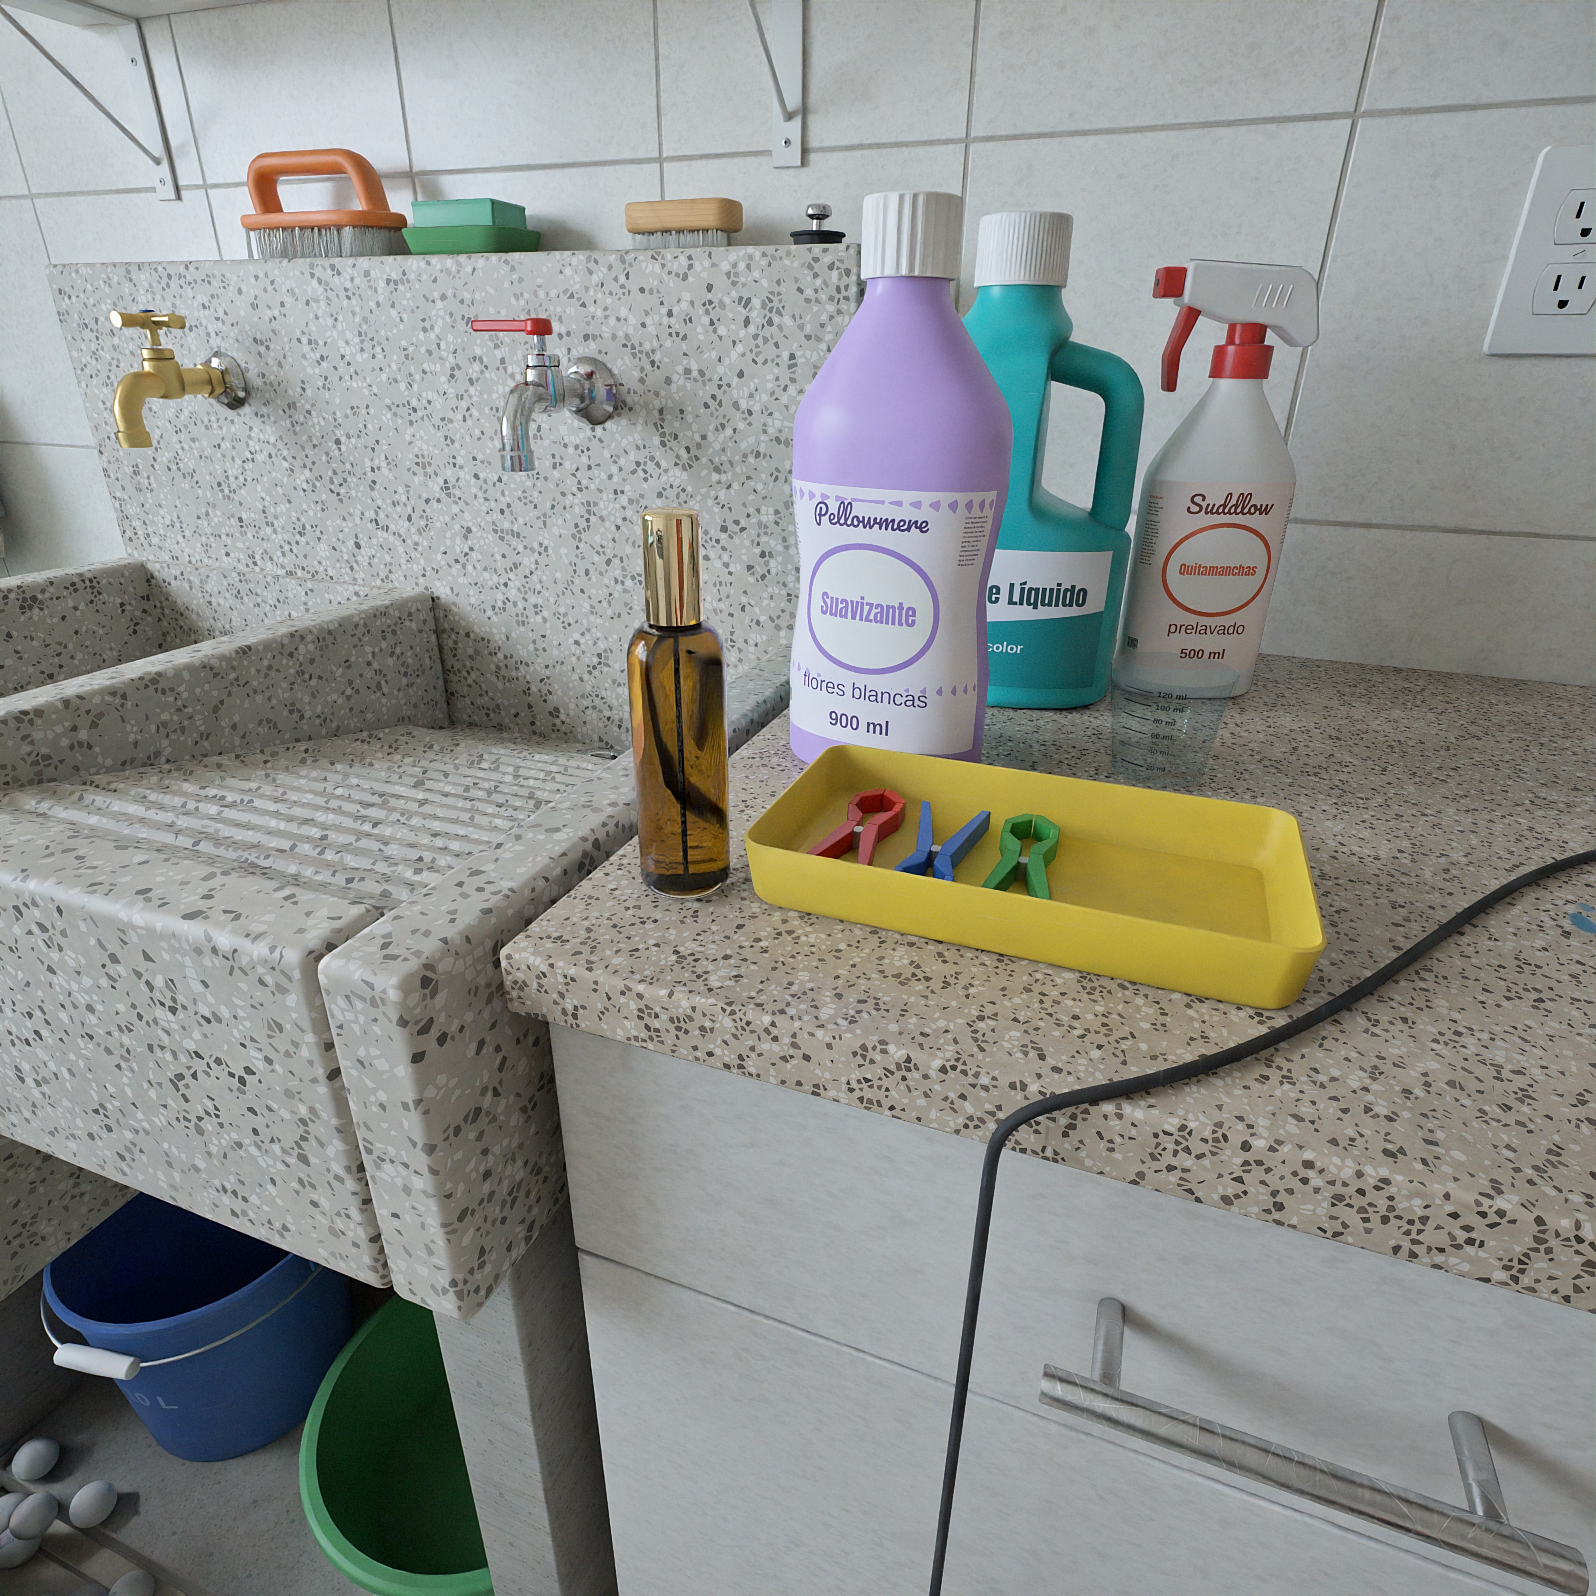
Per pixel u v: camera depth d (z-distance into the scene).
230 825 0.543
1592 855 0.431
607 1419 0.500
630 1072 0.387
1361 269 0.634
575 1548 0.582
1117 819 0.438
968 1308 0.328
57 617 0.948
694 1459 0.484
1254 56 0.612
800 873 0.374
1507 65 0.572
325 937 0.368
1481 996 0.341
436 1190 0.383
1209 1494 0.363
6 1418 1.007
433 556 0.894
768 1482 0.468
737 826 0.458
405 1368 1.038
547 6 0.750
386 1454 1.000
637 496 0.794
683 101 0.742
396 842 0.540
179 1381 0.926
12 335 1.090
